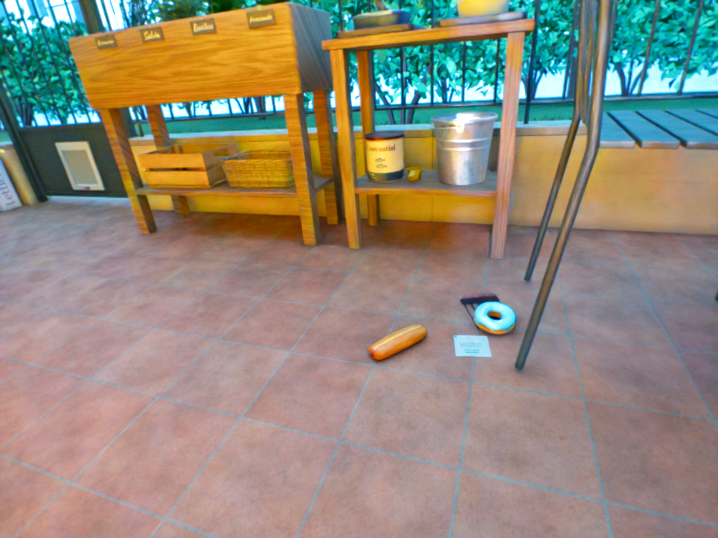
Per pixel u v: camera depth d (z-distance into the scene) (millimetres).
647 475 573
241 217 1811
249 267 1323
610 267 1140
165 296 1183
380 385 785
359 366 840
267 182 1439
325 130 1461
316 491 592
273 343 935
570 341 860
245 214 1847
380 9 1139
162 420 741
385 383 789
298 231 1592
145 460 662
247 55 1187
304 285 1182
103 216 2005
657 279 1061
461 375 793
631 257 1186
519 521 530
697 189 1238
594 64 532
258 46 1164
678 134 569
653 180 1267
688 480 560
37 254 1586
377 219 1571
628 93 5378
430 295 1077
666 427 643
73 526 566
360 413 724
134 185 1605
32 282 1344
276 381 817
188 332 1002
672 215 1294
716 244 1220
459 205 1514
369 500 574
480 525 530
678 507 528
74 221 1966
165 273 1330
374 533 531
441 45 2638
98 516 578
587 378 757
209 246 1520
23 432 735
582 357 811
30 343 1006
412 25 1063
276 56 1161
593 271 1127
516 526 525
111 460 666
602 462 598
